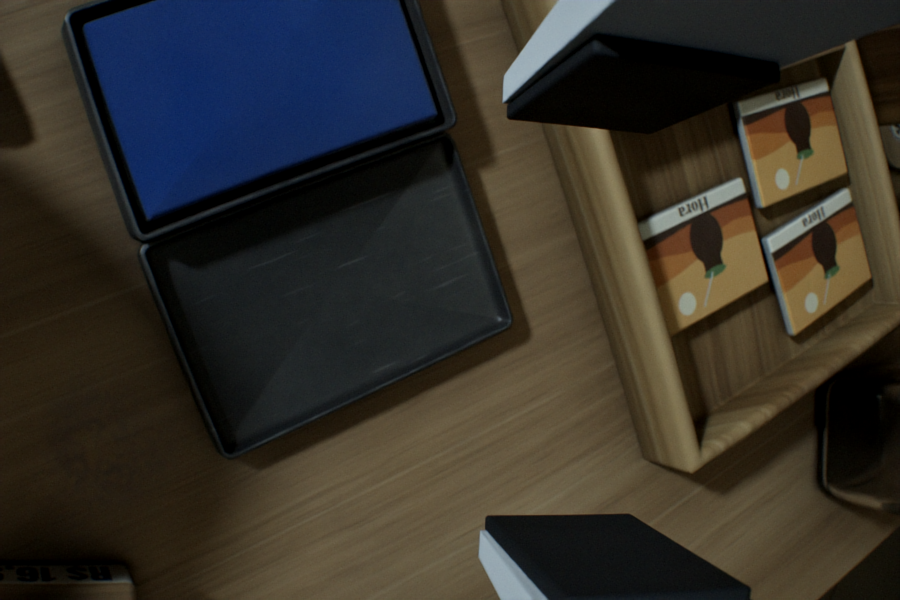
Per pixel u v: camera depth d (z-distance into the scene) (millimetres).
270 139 266
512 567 92
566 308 336
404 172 299
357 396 289
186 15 252
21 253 246
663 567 87
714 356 362
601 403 345
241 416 277
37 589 228
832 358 369
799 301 374
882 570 1858
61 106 249
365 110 280
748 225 357
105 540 260
